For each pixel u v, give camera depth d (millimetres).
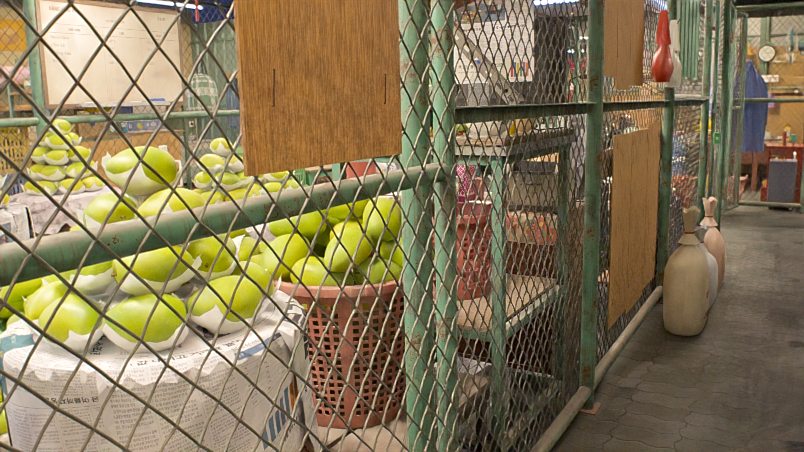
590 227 2447
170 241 708
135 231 668
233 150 760
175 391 957
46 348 1037
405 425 1630
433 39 1222
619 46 2741
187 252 1093
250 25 756
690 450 2254
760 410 2521
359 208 1621
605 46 2549
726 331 3401
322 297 1487
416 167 1173
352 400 1589
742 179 7524
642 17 3092
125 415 943
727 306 3809
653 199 3629
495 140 1733
